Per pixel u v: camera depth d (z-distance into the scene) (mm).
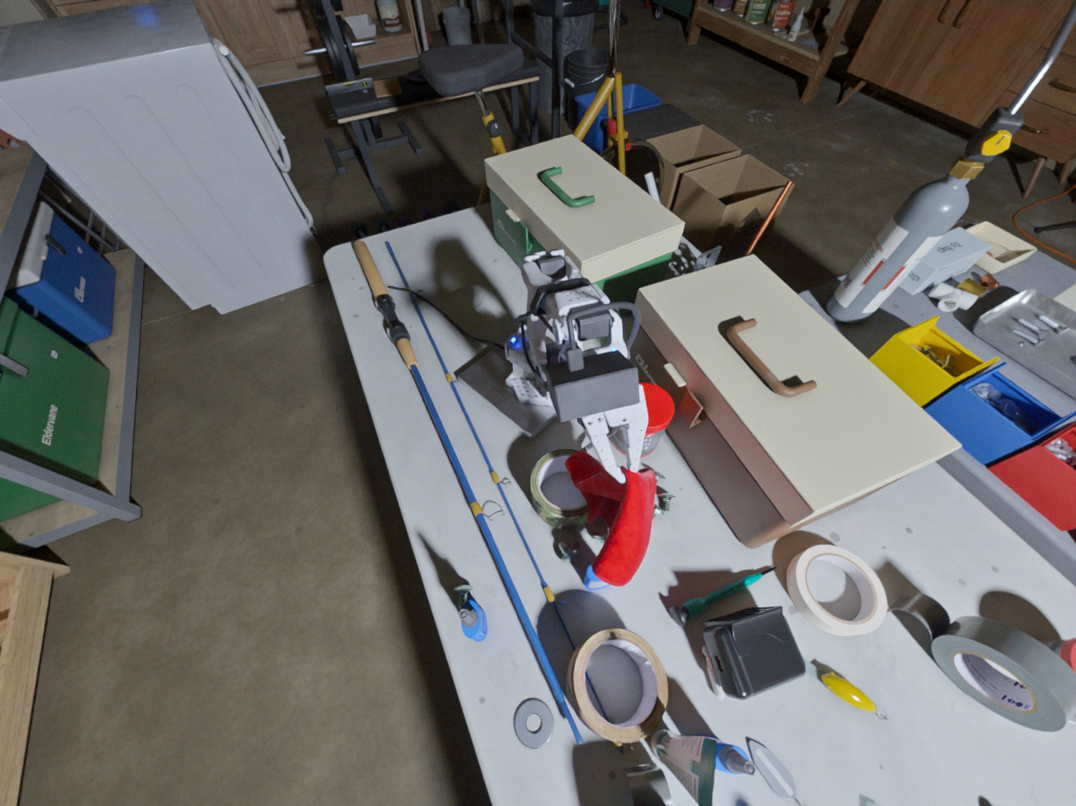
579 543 555
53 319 1530
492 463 622
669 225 660
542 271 474
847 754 432
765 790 418
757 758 428
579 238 646
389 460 628
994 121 500
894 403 469
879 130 2679
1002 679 442
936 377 617
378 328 779
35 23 1397
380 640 1151
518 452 631
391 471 619
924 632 491
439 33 3845
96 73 1192
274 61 3180
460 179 2453
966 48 2187
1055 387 677
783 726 446
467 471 616
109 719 1065
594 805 415
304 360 1712
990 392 656
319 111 2992
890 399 472
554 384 305
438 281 848
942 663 464
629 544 422
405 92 1990
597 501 526
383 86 2023
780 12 2923
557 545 554
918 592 515
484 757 436
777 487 444
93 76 1193
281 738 1038
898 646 484
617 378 306
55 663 1136
